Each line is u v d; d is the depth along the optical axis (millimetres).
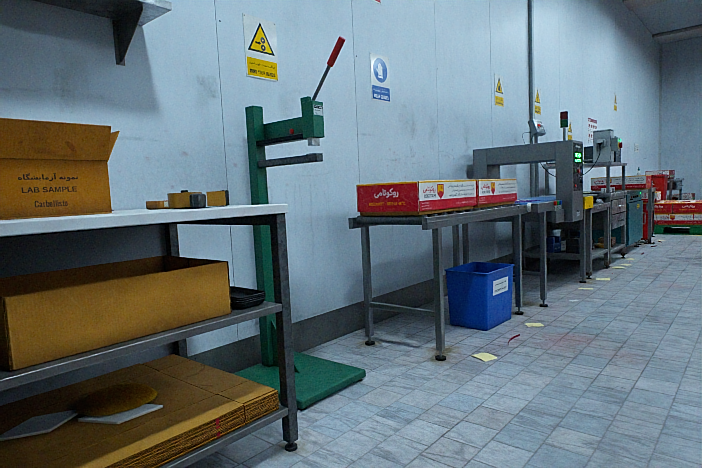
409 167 3496
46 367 1083
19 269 1669
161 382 1745
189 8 2137
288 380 1642
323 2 2780
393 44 3310
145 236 2008
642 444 1608
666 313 3145
